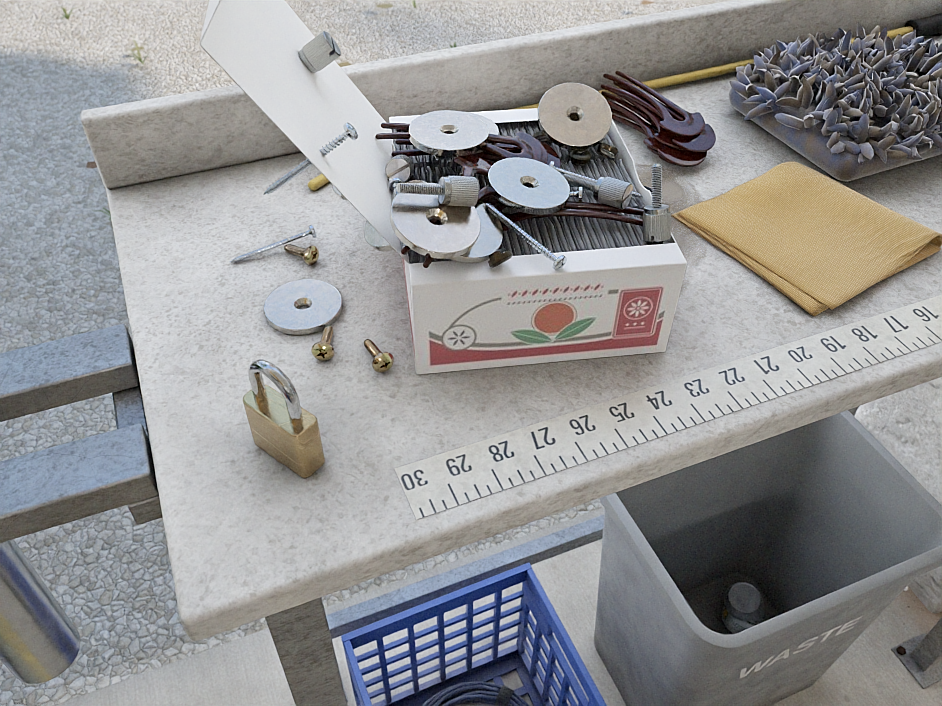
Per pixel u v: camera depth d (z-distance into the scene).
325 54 0.461
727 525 1.279
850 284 0.544
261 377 0.415
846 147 0.621
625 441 0.454
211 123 0.621
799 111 0.665
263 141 0.647
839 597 0.916
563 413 0.469
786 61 0.692
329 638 0.486
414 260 0.457
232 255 0.571
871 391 0.495
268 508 0.421
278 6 0.475
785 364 0.499
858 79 0.654
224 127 0.627
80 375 0.488
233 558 0.400
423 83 0.668
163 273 0.556
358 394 0.478
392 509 0.421
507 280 0.447
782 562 1.307
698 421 0.465
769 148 0.681
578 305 0.468
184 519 0.415
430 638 1.317
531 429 0.460
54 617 0.572
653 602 1.000
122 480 0.434
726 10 0.739
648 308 0.477
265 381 0.485
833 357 0.504
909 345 0.512
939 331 0.522
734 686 1.052
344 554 0.402
